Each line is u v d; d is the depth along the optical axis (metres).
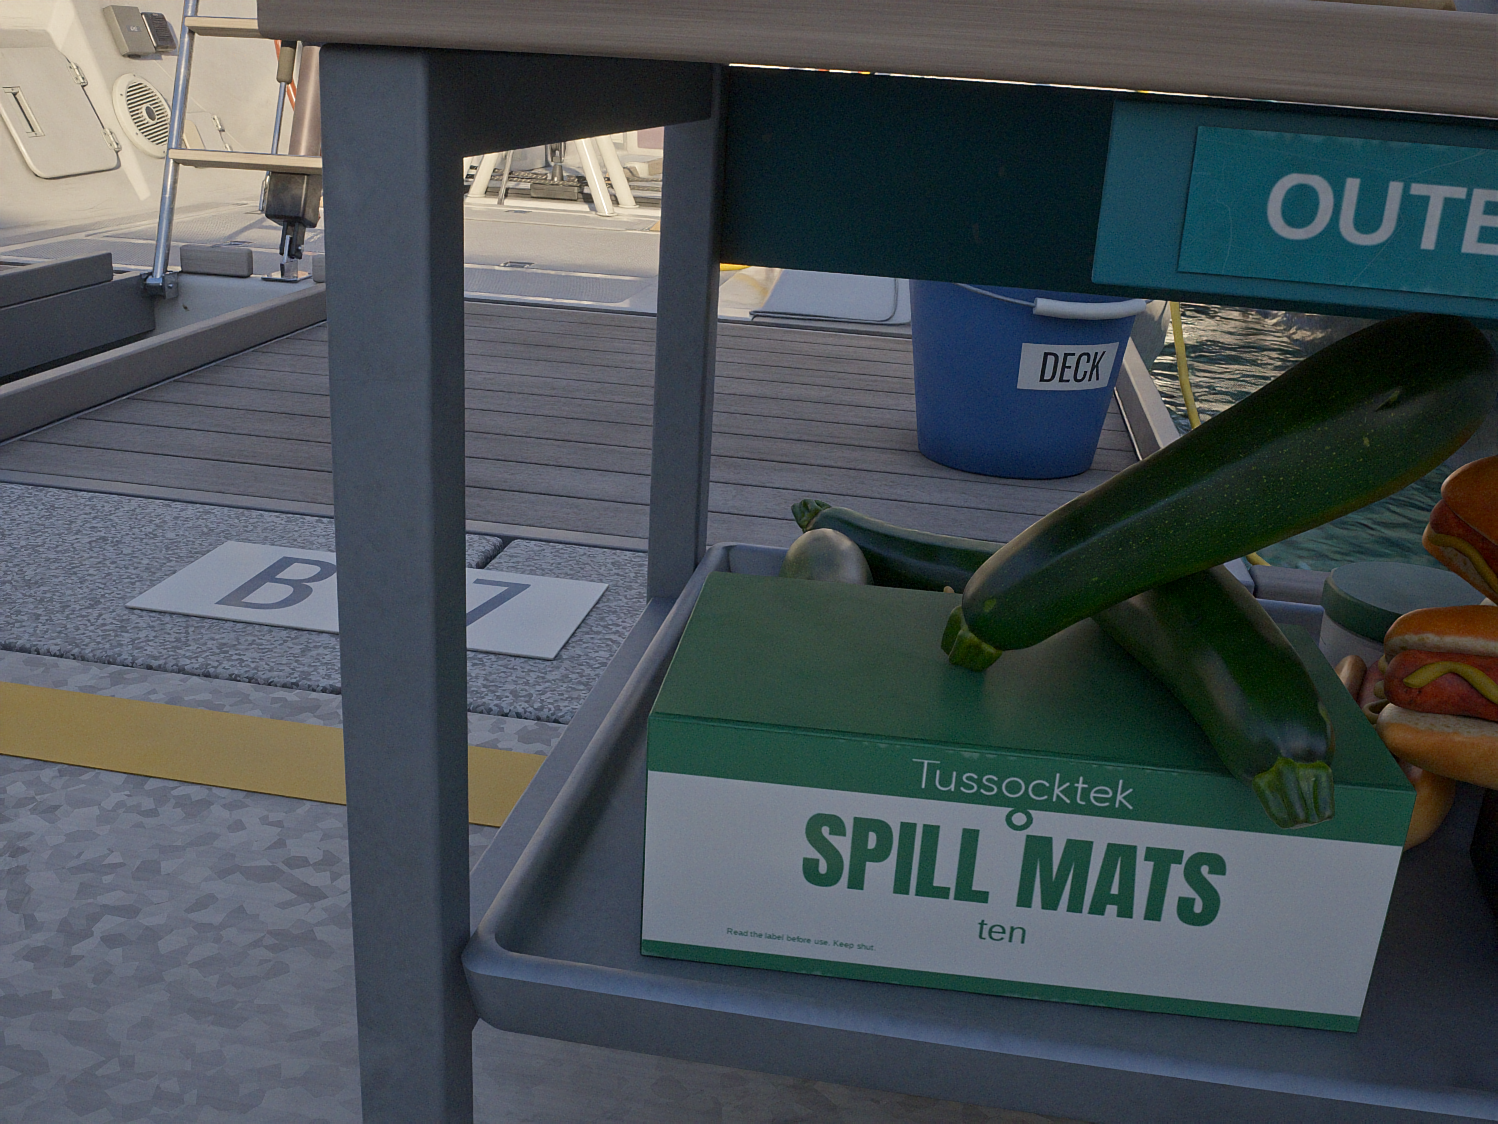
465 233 3.330
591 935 0.494
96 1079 0.594
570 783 0.559
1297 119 0.330
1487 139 0.324
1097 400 1.559
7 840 0.764
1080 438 1.569
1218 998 0.465
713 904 0.474
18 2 3.394
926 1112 0.607
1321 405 0.440
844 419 1.788
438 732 0.422
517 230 3.436
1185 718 0.475
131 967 0.668
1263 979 0.460
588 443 1.618
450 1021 0.462
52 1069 0.598
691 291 0.780
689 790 0.461
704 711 0.460
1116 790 0.445
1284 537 0.462
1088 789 0.446
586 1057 0.629
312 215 2.587
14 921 0.695
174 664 0.994
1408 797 0.434
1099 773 0.443
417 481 0.394
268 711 0.931
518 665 1.024
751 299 2.636
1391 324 0.445
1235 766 0.421
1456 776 0.503
